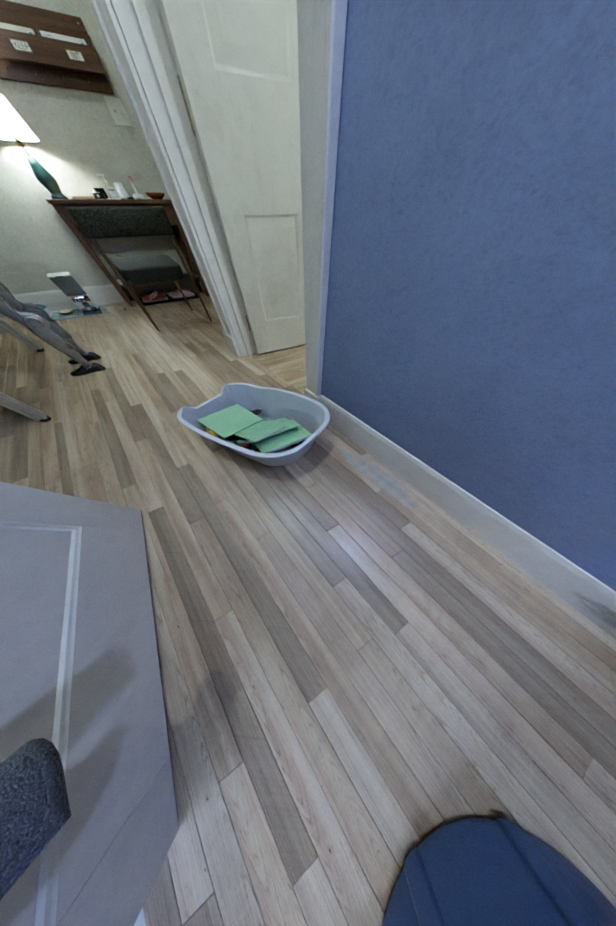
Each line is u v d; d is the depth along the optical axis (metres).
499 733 0.459
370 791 0.414
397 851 0.376
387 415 0.713
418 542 0.714
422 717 0.473
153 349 1.606
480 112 0.248
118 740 0.373
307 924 0.338
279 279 1.194
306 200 0.453
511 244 0.291
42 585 0.401
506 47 0.215
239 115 0.718
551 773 0.428
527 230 0.274
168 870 0.364
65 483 0.854
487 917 0.288
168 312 2.121
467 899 0.305
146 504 0.797
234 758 0.437
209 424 0.869
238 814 0.398
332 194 0.415
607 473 0.366
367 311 0.525
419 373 0.522
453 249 0.338
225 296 1.171
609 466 0.358
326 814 0.398
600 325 0.277
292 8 0.613
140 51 0.587
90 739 0.343
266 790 0.414
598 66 0.191
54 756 0.196
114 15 0.542
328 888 0.356
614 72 0.188
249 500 0.810
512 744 0.450
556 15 0.191
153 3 0.550
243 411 0.968
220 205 0.868
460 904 0.303
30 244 1.768
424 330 0.449
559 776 0.425
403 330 0.485
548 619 0.584
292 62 0.681
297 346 1.651
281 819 0.395
